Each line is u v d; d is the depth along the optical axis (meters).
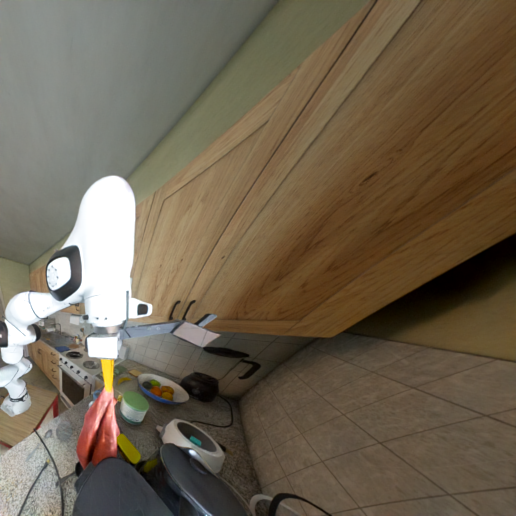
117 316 0.183
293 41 0.660
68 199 1.218
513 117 0.390
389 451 0.329
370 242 0.439
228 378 0.833
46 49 0.693
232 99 0.734
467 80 0.404
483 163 0.397
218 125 0.756
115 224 0.147
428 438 0.313
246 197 0.526
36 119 0.833
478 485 0.271
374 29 0.443
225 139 0.555
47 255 2.286
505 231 0.391
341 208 0.452
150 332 0.188
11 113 0.832
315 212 0.469
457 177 0.405
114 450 0.319
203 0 0.650
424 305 0.478
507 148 0.391
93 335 0.215
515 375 0.310
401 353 0.415
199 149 0.795
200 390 0.772
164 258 0.709
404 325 0.468
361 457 0.347
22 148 0.940
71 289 0.204
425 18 0.424
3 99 0.803
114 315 0.182
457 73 0.408
